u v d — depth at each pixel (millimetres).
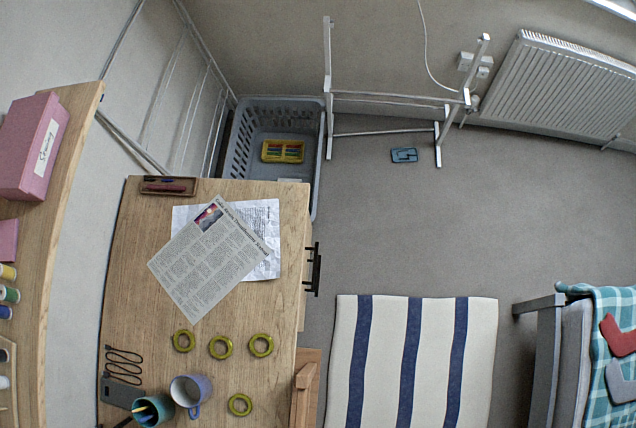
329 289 1620
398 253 1661
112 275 916
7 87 492
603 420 842
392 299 1580
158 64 1141
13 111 476
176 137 1373
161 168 1150
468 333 1519
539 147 1815
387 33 1350
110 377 820
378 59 1508
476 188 1749
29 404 380
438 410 1411
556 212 1690
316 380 1085
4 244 461
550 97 1433
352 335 1542
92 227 866
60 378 669
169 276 912
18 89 527
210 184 993
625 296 979
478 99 1597
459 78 1551
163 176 995
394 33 1345
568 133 1774
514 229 1672
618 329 937
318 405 1451
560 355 1116
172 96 1291
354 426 1406
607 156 1789
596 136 1643
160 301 891
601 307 975
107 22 795
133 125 1042
